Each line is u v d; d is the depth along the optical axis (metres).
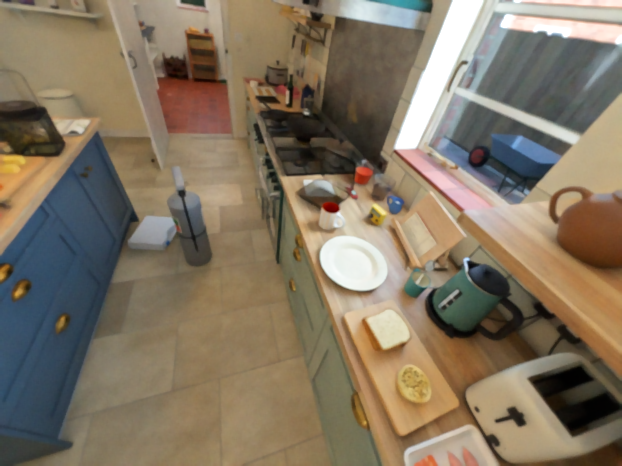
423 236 1.011
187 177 2.777
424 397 0.619
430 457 0.550
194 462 1.129
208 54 5.524
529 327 0.792
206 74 5.534
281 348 1.549
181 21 5.030
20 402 0.889
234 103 3.368
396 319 0.744
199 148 3.306
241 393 1.348
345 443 0.899
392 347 0.680
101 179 1.636
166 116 3.934
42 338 1.015
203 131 3.708
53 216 1.152
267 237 2.249
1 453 0.922
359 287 0.857
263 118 1.993
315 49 2.243
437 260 1.040
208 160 3.109
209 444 1.180
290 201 1.210
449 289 0.772
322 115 2.195
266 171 1.918
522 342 0.808
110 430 1.171
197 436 1.196
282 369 1.462
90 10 2.431
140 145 3.159
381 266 0.945
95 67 2.727
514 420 0.502
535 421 0.493
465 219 0.526
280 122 1.970
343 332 0.753
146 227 2.042
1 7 2.263
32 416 0.931
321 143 1.874
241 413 1.284
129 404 1.250
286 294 1.839
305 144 1.813
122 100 3.001
